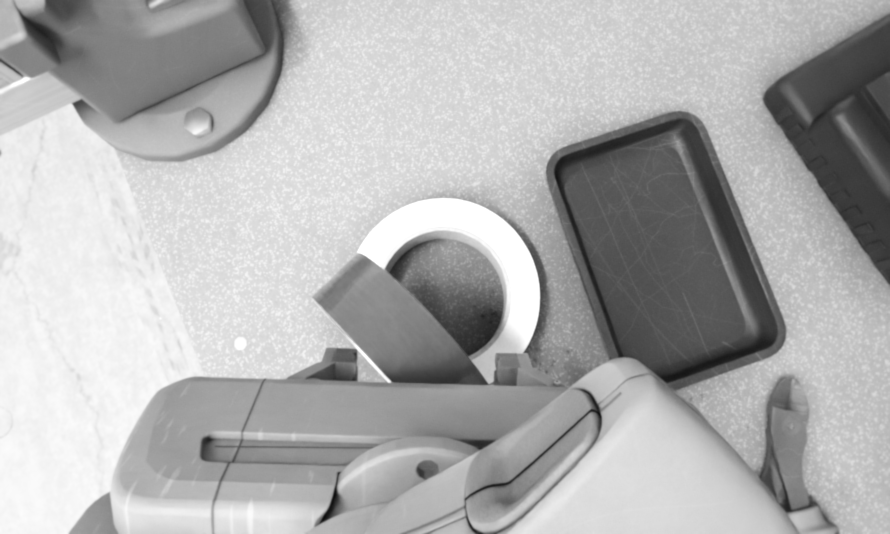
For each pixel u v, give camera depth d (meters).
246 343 0.396
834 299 0.395
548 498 0.108
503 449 0.127
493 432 0.211
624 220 0.403
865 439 0.380
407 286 0.400
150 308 1.310
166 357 1.292
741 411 0.384
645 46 0.426
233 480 0.182
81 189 1.356
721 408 0.385
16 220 1.346
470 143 0.416
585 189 0.407
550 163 0.390
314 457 0.199
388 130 0.418
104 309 1.311
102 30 0.323
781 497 0.375
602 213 0.404
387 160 0.414
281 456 0.198
